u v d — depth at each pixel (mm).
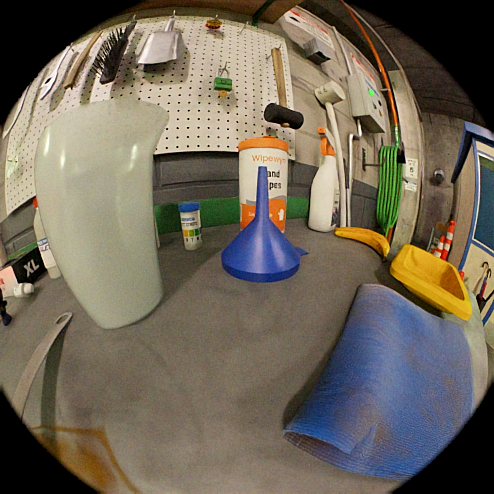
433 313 87
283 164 263
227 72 204
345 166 527
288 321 121
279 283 172
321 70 293
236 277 184
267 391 69
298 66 270
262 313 131
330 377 60
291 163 447
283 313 130
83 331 86
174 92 212
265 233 183
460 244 742
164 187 331
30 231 151
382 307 96
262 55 209
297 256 197
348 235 316
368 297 115
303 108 369
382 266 199
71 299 119
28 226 141
